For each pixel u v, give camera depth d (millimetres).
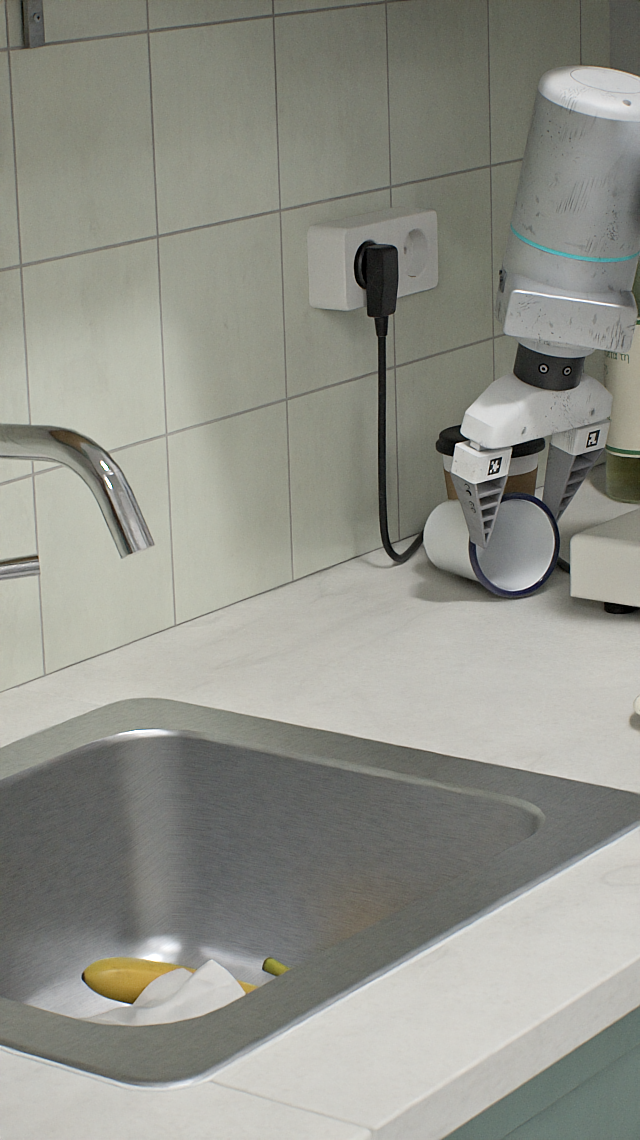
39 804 1880
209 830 1944
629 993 1540
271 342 2247
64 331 2048
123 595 2140
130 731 1942
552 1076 1525
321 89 2257
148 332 2124
